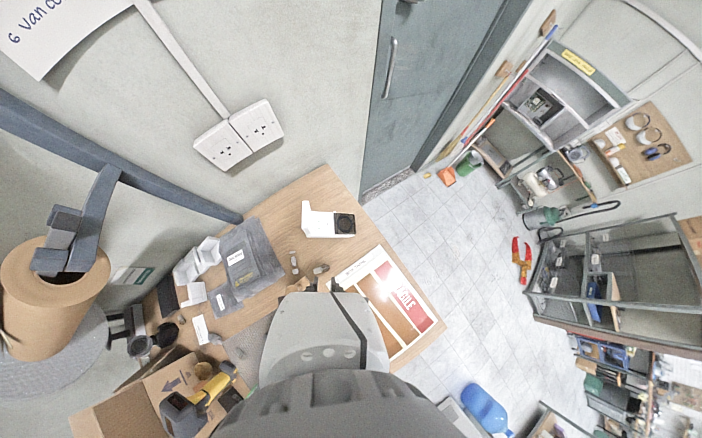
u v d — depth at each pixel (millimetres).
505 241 1105
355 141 441
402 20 178
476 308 898
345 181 657
